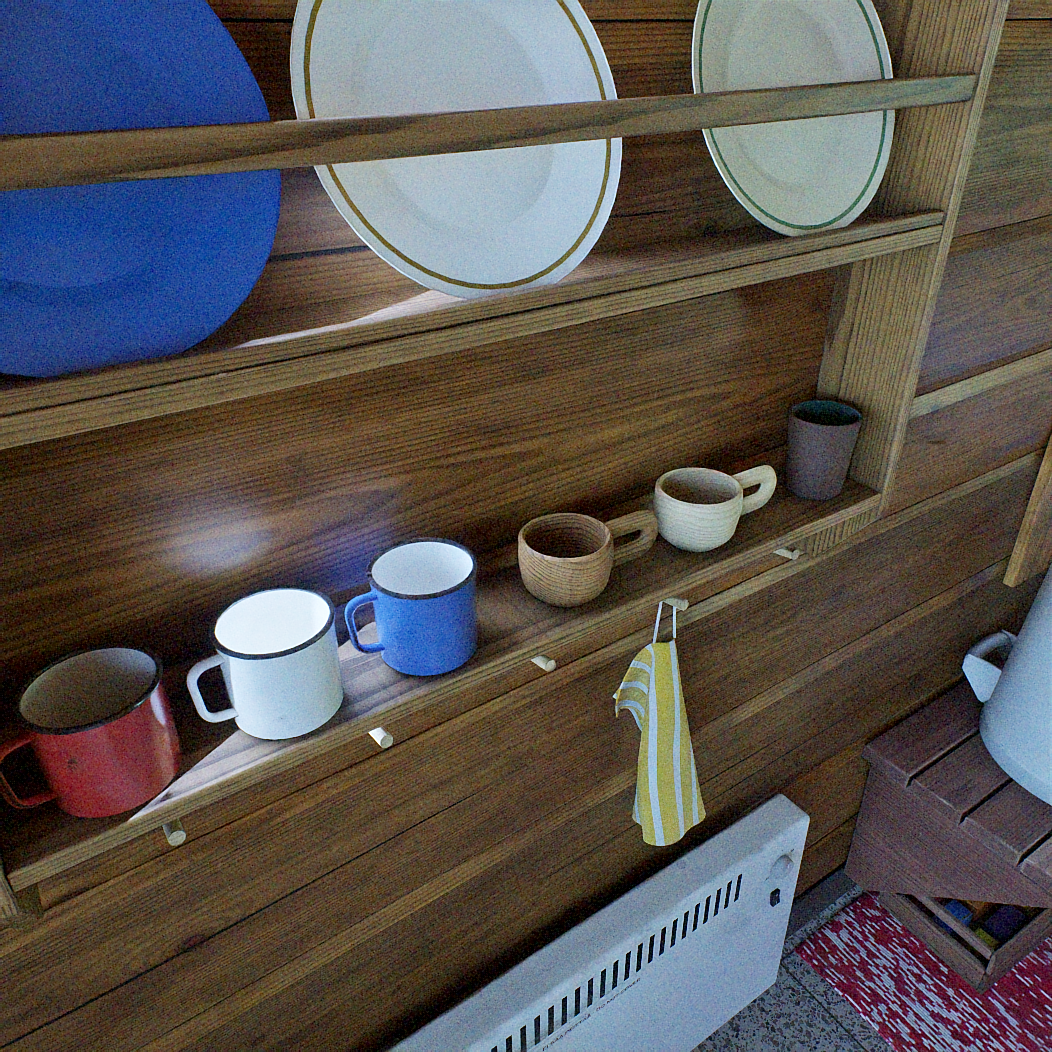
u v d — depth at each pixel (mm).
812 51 749
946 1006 1572
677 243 758
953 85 738
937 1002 1578
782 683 1264
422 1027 1010
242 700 614
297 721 624
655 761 962
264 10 527
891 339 890
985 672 1520
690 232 785
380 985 992
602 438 831
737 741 1242
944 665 1567
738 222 814
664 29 691
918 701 1594
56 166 400
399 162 560
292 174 567
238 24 523
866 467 962
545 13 600
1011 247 1108
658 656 924
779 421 983
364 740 817
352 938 935
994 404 1260
